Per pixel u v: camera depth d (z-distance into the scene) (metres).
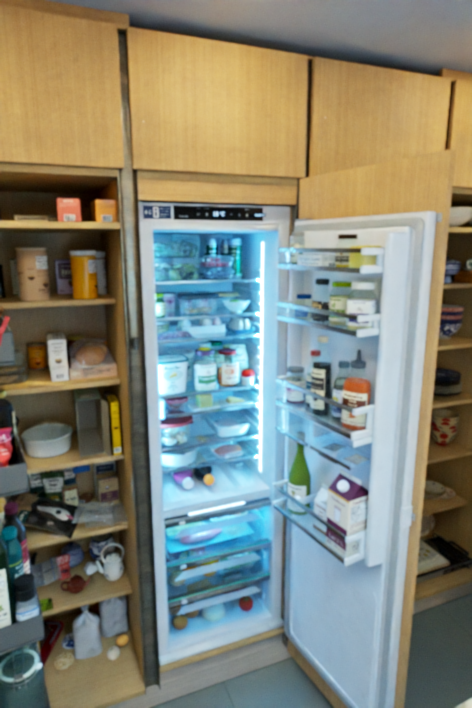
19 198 1.852
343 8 1.361
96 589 1.996
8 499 1.910
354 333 1.280
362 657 1.586
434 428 2.644
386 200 1.346
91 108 1.381
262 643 2.100
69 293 1.913
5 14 1.261
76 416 1.929
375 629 1.515
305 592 1.836
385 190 1.345
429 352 1.278
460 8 1.363
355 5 1.344
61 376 1.774
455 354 2.668
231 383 1.959
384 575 1.470
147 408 1.651
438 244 1.218
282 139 1.613
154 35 1.403
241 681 2.063
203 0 1.314
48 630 2.124
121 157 1.438
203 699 1.981
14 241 1.876
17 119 1.319
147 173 1.494
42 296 1.663
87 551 2.245
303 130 1.635
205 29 1.489
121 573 2.046
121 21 1.385
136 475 1.719
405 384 1.308
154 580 1.812
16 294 1.855
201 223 1.632
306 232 1.594
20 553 1.160
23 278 1.635
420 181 1.243
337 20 1.433
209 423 2.119
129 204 1.523
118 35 1.415
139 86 1.416
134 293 1.586
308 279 1.611
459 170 1.914
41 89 1.325
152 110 1.443
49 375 1.852
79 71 1.351
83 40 1.339
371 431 1.362
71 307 2.005
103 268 1.846
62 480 2.025
